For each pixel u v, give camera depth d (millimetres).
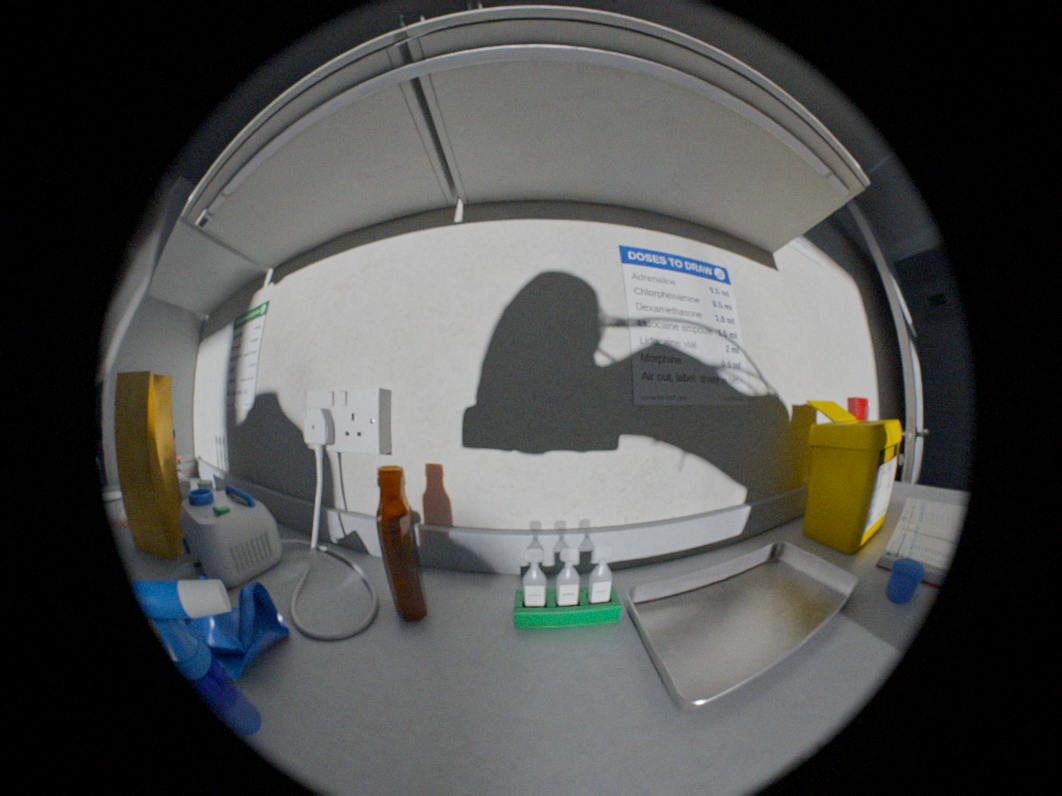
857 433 150
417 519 312
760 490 314
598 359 319
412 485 313
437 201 304
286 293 321
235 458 311
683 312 319
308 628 114
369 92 73
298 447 313
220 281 237
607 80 100
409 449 314
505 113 157
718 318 319
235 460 310
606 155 220
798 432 317
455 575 278
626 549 292
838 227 344
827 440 208
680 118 128
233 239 165
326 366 317
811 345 323
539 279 321
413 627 171
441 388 317
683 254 324
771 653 80
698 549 292
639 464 315
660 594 215
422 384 317
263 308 318
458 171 249
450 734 63
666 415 317
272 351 318
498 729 74
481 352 318
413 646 145
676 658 124
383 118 123
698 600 193
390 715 64
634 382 315
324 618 138
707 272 321
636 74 83
